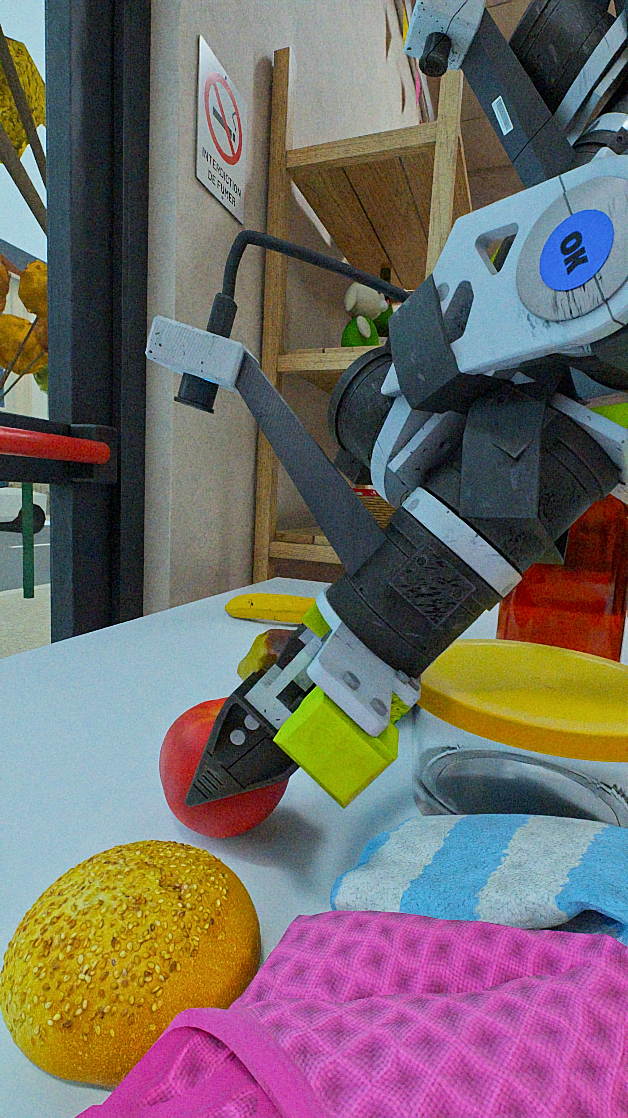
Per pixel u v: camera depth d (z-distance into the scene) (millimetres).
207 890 163
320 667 148
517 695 238
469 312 191
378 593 201
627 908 130
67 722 344
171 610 674
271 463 1075
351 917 149
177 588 879
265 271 1038
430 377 189
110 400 790
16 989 140
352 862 227
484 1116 89
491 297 170
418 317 192
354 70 1408
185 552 890
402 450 215
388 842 202
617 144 283
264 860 225
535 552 198
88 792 267
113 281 769
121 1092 113
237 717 185
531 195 158
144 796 267
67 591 760
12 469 648
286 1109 93
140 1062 116
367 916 148
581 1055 97
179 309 813
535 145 301
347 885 175
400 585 188
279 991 135
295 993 133
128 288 776
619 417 174
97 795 265
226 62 865
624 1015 104
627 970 110
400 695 197
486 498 186
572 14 285
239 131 913
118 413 789
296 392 1256
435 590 186
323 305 1363
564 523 195
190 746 219
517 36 294
